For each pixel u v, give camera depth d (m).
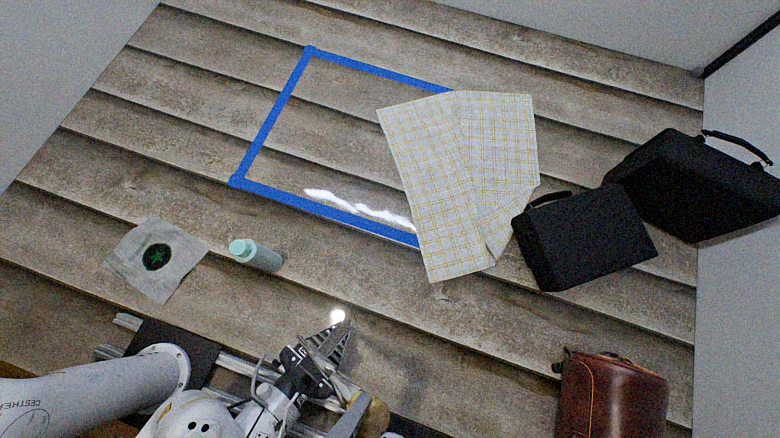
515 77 0.855
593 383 0.517
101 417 0.428
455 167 0.756
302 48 0.873
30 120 0.725
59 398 0.368
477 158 0.772
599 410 0.498
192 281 0.666
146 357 0.535
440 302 0.662
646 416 0.475
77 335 0.629
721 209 0.598
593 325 0.653
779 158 0.605
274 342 0.631
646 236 0.624
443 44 0.888
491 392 0.610
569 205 0.629
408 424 0.567
